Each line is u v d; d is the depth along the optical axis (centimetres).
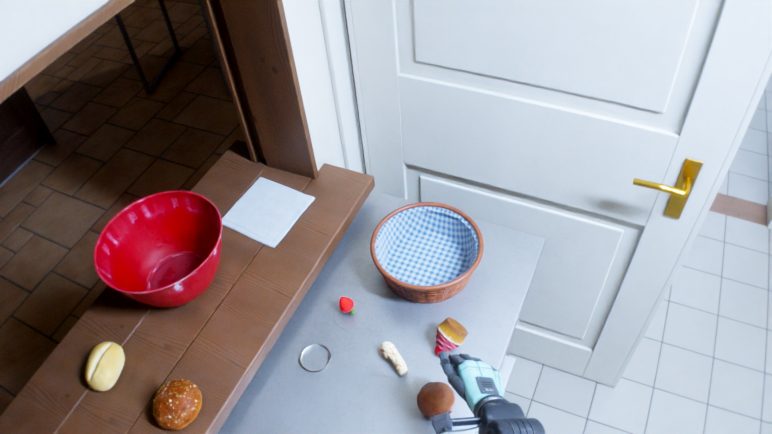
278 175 152.7
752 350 205.3
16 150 309.9
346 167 167.9
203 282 120.3
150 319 124.8
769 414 187.6
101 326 124.3
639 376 203.9
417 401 111.3
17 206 293.7
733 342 208.6
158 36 402.6
